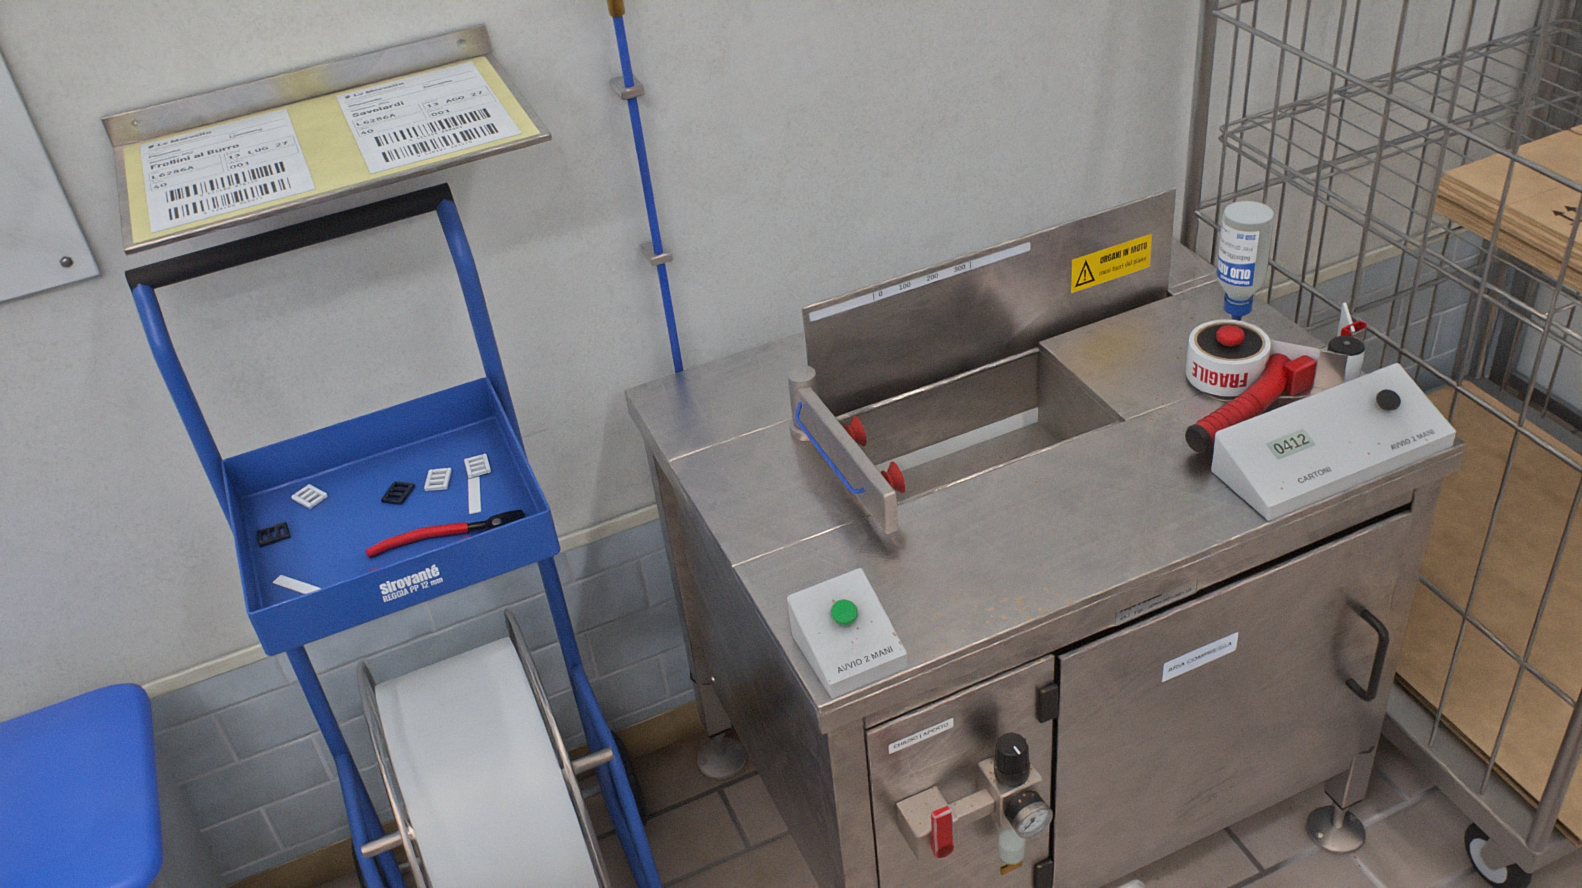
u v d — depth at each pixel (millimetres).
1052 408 1806
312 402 1671
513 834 1562
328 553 1459
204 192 1315
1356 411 1544
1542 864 1774
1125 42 1876
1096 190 1994
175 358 1442
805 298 1887
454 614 1923
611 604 2031
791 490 1597
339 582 1337
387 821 2080
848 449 1526
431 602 1896
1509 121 2276
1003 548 1486
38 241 1434
